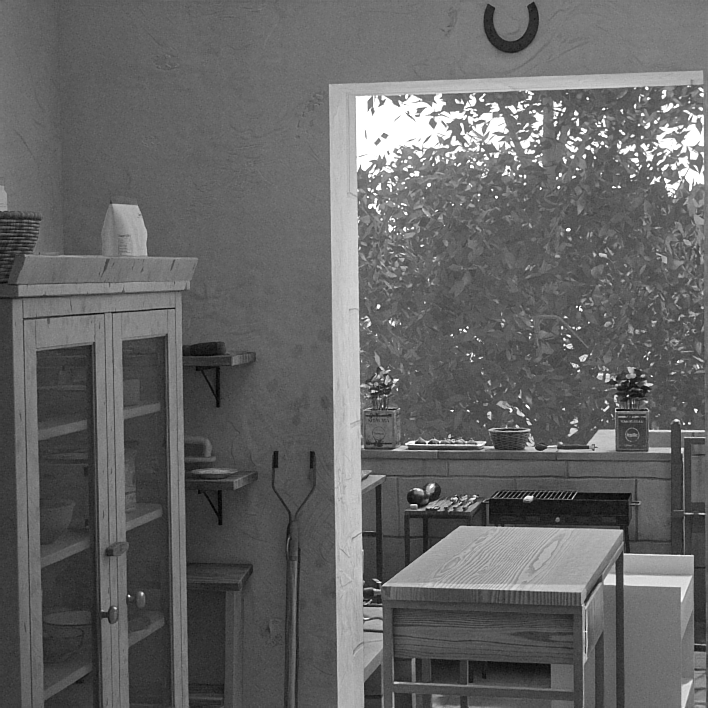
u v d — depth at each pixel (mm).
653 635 5301
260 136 4107
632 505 7557
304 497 4126
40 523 3118
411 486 8051
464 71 3999
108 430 3281
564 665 5375
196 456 4138
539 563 4673
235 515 4164
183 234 4157
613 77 4005
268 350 4127
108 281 3237
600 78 4022
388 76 4036
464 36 3995
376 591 6697
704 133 3894
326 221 4083
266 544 4151
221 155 4129
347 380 4251
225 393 4154
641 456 7815
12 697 2876
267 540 4150
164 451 3644
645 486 7828
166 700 3670
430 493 7832
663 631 5293
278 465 4136
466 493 7999
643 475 7828
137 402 3571
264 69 4097
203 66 4127
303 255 4099
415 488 7652
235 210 4128
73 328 3109
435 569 4602
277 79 4091
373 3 4035
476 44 3990
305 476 4123
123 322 3365
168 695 3650
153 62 4152
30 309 2917
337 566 4135
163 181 4161
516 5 3967
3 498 2862
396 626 4409
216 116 4127
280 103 4093
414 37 4019
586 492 7777
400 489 8062
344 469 4214
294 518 4134
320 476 4116
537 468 7925
